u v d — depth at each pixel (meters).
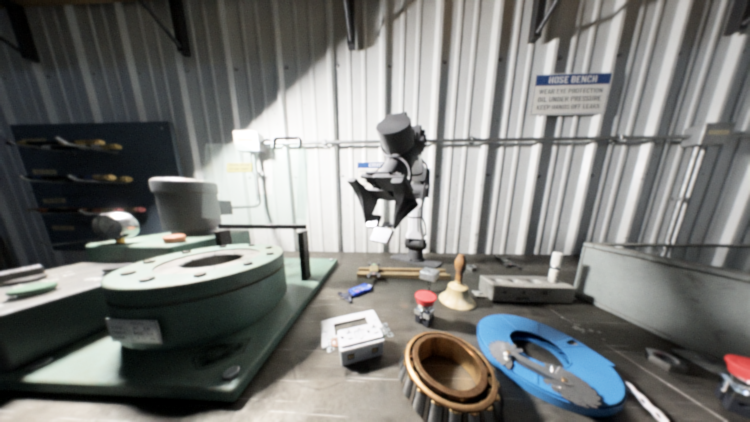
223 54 0.741
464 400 0.187
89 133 0.806
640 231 0.812
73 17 0.754
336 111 0.779
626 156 0.760
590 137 0.714
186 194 0.483
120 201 0.860
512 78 0.723
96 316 0.294
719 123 0.661
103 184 0.848
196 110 0.805
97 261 0.410
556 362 0.265
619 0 0.659
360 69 0.745
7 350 0.224
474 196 0.820
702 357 0.263
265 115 0.792
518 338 0.308
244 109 0.795
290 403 0.211
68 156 0.830
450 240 0.863
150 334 0.237
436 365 0.260
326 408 0.205
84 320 0.282
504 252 0.861
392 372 0.249
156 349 0.259
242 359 0.248
